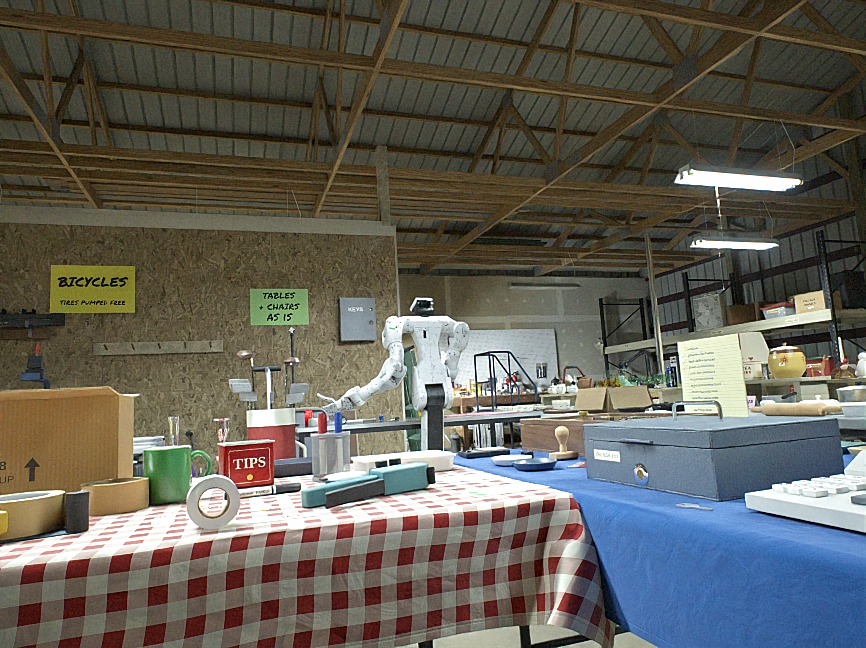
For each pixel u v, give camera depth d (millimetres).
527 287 9657
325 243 5076
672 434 859
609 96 4757
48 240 4415
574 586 809
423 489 1040
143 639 698
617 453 977
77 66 5799
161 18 6128
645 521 761
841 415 2378
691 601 683
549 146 8896
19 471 1072
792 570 560
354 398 3458
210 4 6093
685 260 11213
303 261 4995
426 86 7478
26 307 4309
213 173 5844
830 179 8747
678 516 717
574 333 11975
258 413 2615
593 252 10065
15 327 4269
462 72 4358
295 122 7676
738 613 620
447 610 824
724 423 884
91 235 4511
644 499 830
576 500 917
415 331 3624
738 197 7581
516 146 8759
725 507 747
